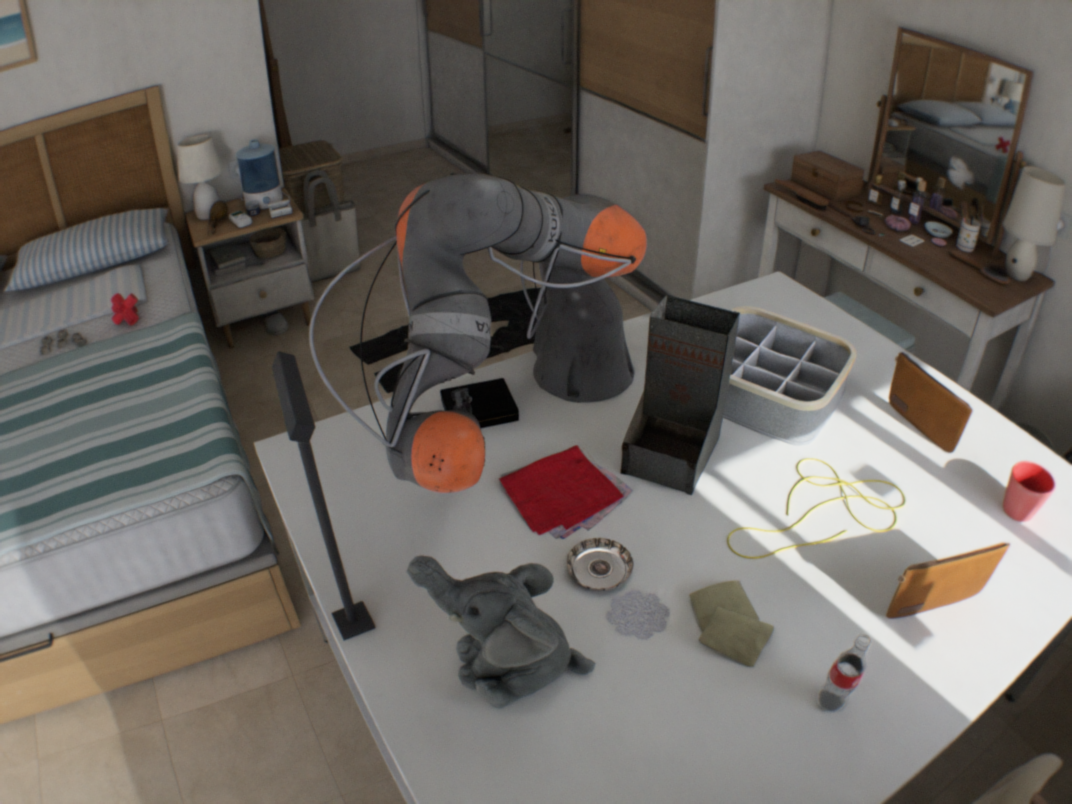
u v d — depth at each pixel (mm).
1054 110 1982
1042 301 2250
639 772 1016
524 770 1024
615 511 1459
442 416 1205
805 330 1789
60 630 1631
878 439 1609
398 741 1062
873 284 2967
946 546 1339
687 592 1292
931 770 1618
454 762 1035
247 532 1783
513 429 1665
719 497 1482
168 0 2644
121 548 1612
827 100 2869
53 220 2825
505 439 1638
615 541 1372
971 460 1537
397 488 1518
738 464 1559
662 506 1466
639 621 1243
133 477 1725
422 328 1211
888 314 2939
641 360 1873
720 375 1432
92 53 2594
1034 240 2020
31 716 1735
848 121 2810
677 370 1474
